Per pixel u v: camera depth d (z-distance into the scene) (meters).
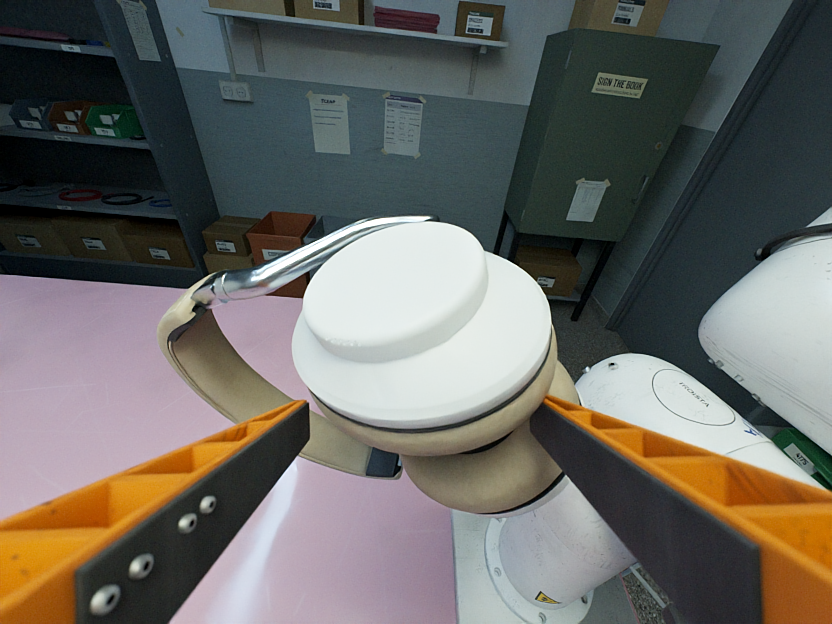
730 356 0.187
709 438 0.174
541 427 0.105
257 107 1.802
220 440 0.082
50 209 2.099
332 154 1.945
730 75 1.434
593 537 0.240
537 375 0.095
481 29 1.408
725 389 1.403
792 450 0.833
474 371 0.088
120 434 0.474
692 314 1.594
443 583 0.370
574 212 1.715
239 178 2.038
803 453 0.810
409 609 0.350
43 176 2.028
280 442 0.092
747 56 1.365
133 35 1.433
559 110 1.437
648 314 1.883
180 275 2.059
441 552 0.394
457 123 1.837
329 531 0.401
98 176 2.024
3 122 1.611
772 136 1.296
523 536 0.314
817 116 1.154
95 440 0.464
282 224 2.183
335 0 1.341
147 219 2.147
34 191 1.850
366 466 0.228
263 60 1.670
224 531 0.065
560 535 0.263
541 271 2.027
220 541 0.064
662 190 1.776
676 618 0.170
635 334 1.976
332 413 0.108
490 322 0.096
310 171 2.006
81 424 0.481
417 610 0.350
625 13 1.312
